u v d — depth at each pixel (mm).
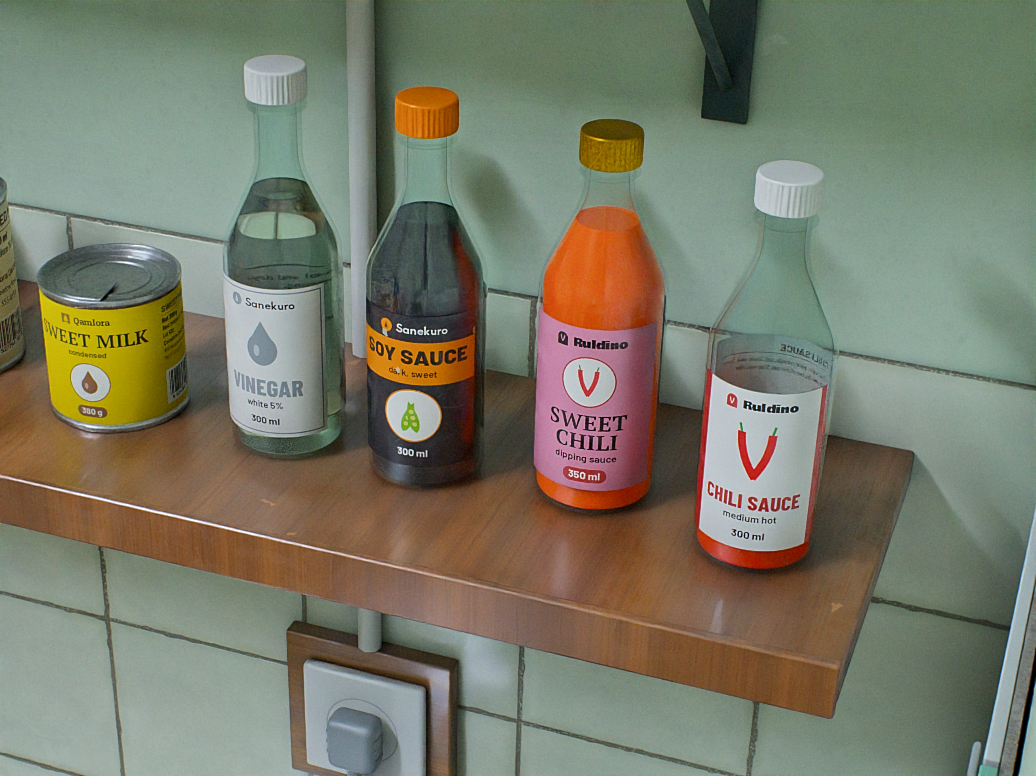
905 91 900
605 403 882
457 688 1167
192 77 1036
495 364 1050
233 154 1050
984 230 918
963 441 971
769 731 1100
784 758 1105
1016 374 947
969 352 950
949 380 958
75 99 1070
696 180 959
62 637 1273
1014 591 1000
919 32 885
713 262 977
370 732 1156
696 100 939
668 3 921
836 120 919
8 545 1250
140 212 1091
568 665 1130
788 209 797
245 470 946
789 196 794
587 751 1156
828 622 841
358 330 1052
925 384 963
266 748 1253
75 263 987
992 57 878
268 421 941
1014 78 879
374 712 1173
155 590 1222
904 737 1068
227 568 898
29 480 920
